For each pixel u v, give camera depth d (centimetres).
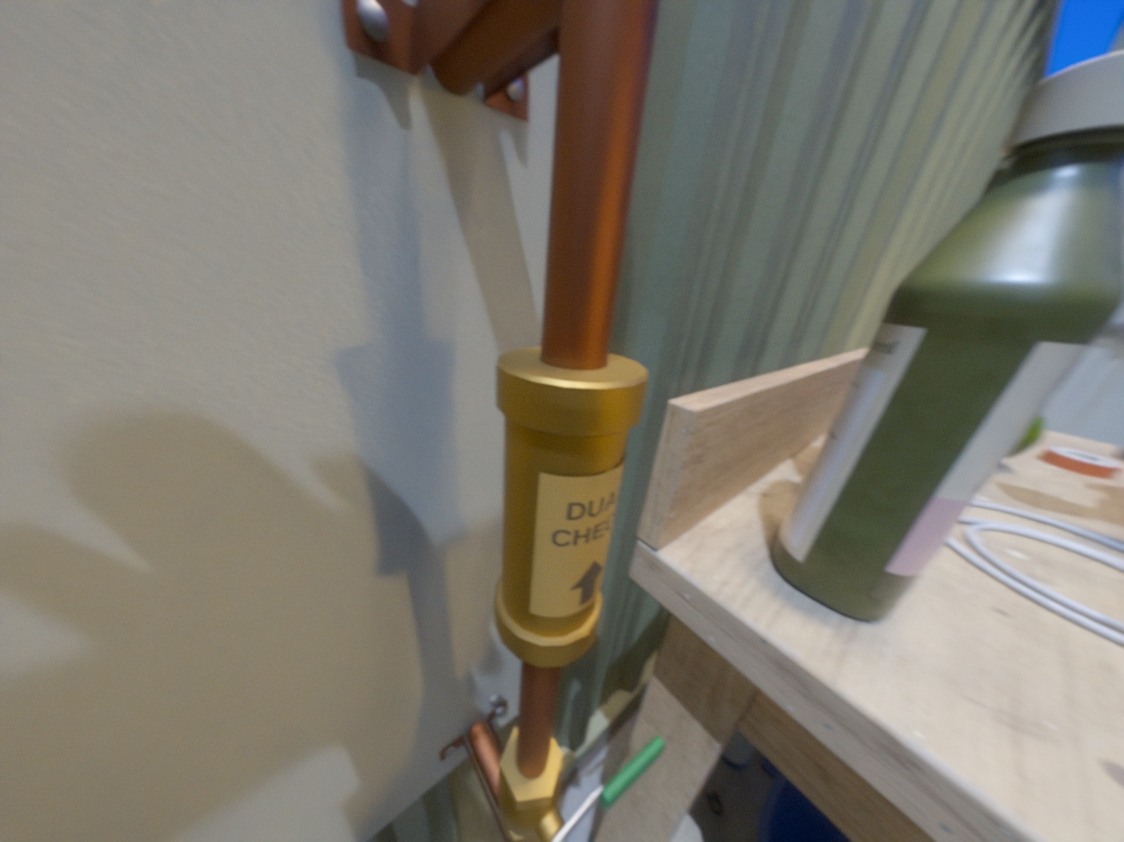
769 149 38.3
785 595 19.3
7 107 6.9
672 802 33.3
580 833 67.3
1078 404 128.4
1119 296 11.1
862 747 14.6
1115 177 11.7
